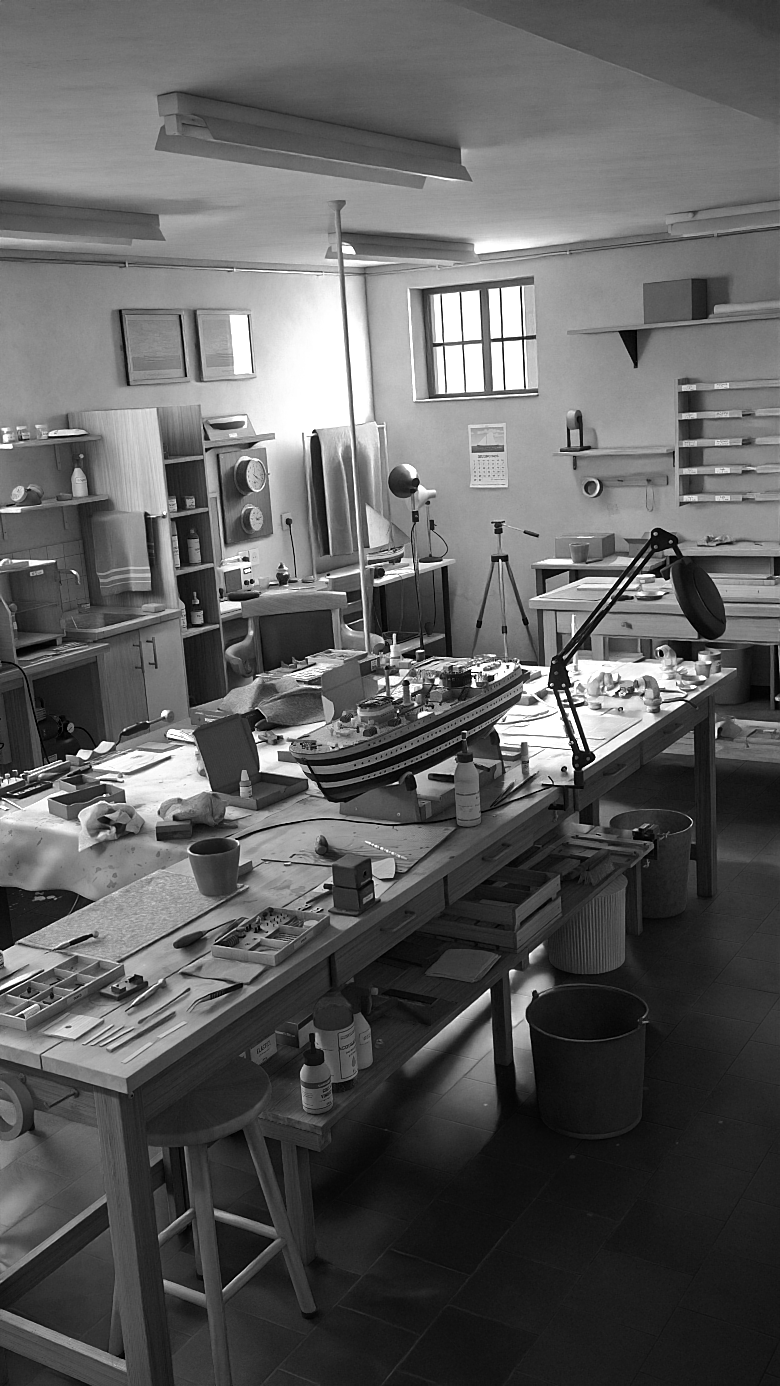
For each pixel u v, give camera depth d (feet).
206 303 22.590
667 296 22.827
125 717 19.008
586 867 12.893
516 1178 10.375
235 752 11.967
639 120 12.042
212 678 21.012
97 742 18.831
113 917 9.065
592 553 24.394
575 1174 10.377
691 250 23.172
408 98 10.346
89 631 18.469
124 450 19.691
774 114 8.757
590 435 24.840
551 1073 10.800
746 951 13.994
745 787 19.200
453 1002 10.719
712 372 23.446
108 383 20.791
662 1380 8.269
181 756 13.183
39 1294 9.438
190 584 20.815
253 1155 8.686
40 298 19.545
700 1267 9.248
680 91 10.848
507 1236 9.700
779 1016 12.601
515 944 11.592
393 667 16.279
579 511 25.285
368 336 26.723
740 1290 9.003
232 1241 9.856
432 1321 8.898
